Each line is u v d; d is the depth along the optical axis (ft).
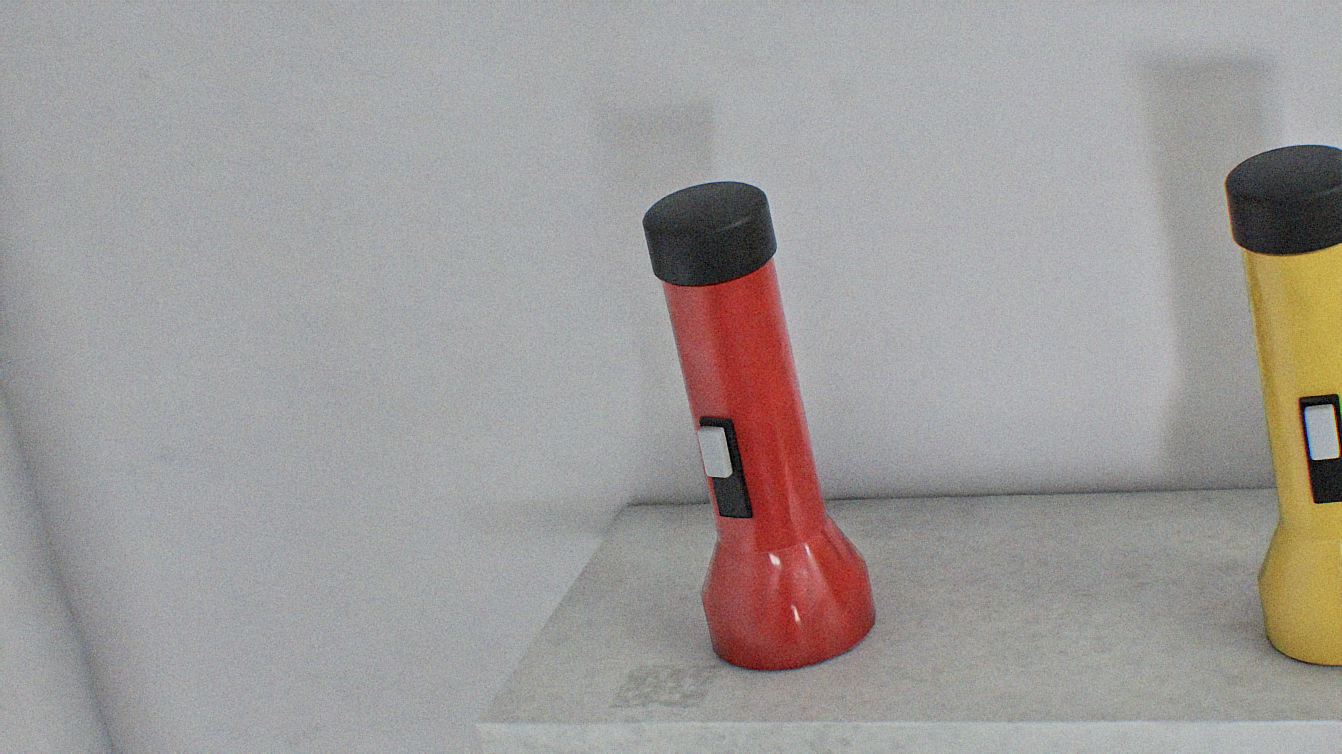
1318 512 4.189
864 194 4.683
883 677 4.428
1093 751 4.249
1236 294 4.576
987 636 4.469
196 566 5.325
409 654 5.272
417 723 5.326
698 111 4.706
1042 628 4.459
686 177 4.757
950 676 4.397
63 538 5.383
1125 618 4.440
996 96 4.558
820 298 4.775
